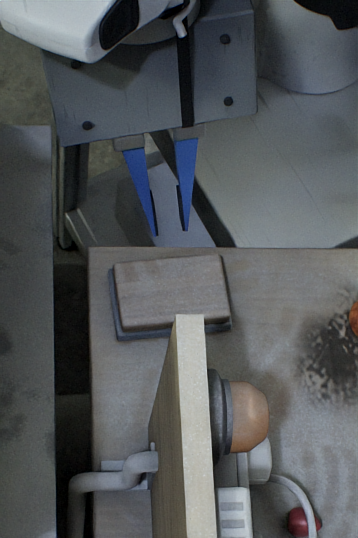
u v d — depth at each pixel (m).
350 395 0.935
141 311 0.907
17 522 0.824
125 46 0.640
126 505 0.880
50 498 0.833
